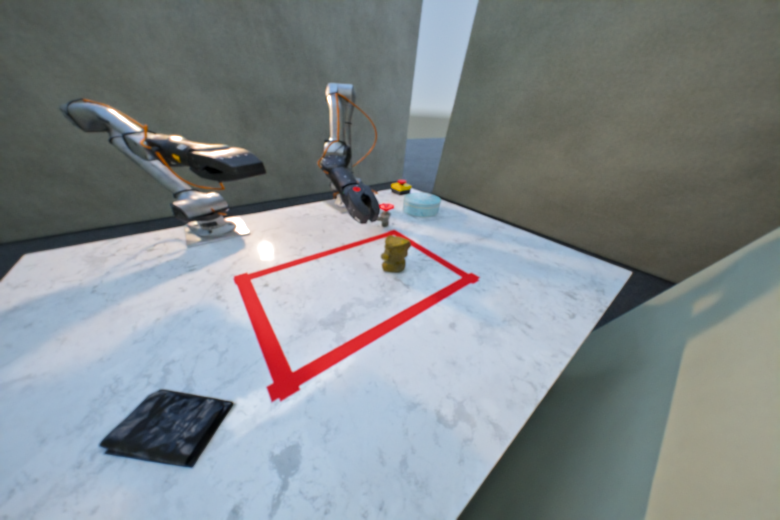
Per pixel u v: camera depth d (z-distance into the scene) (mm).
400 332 409
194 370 334
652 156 1526
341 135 647
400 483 244
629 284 1688
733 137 1269
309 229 725
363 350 375
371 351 374
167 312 421
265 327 404
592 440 452
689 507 247
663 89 1377
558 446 522
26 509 217
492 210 2633
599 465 387
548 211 2175
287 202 2732
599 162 1743
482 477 252
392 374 344
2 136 1441
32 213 1716
